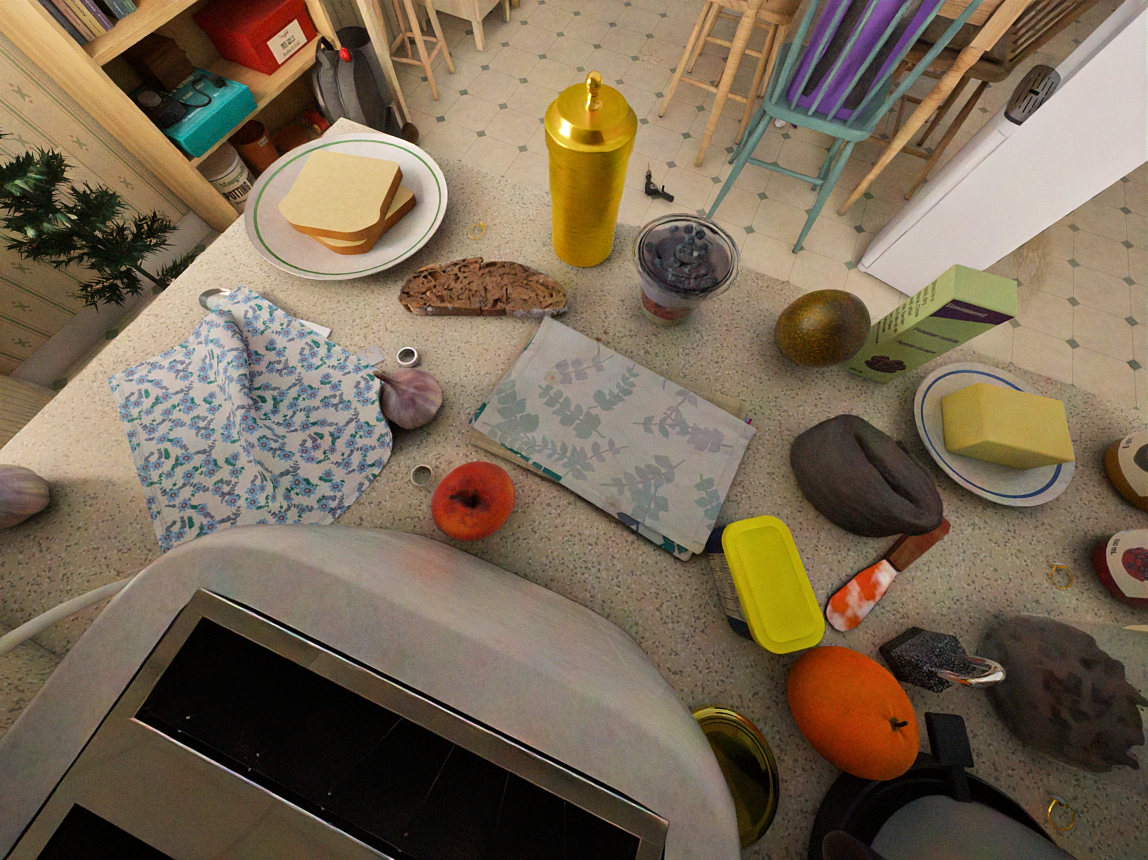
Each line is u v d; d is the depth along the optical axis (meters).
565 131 0.300
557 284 0.400
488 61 1.986
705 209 1.690
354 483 0.338
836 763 0.245
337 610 0.135
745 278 0.429
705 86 1.716
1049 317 1.550
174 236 1.462
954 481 0.357
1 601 0.300
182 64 1.223
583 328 0.401
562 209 0.364
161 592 0.135
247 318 0.383
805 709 0.257
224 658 0.150
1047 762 0.287
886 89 1.288
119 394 0.359
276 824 0.115
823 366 0.347
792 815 0.271
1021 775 0.284
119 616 0.132
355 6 1.729
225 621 0.132
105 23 0.984
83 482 0.332
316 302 0.401
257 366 0.373
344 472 0.341
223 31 1.262
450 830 0.132
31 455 0.339
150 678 0.126
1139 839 0.274
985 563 0.333
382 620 0.134
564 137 0.302
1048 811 0.274
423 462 0.347
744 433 0.351
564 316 0.405
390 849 0.116
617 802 0.119
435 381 0.352
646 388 0.365
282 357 0.377
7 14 0.915
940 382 0.376
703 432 0.353
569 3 2.183
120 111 1.078
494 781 0.167
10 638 0.174
